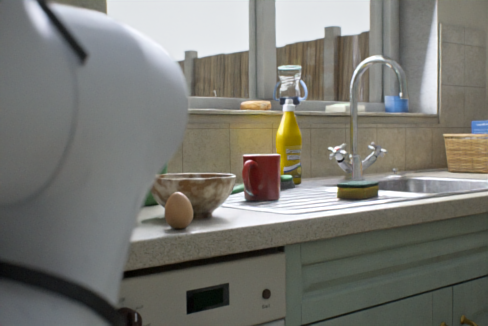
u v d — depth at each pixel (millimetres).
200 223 1053
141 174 365
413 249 1369
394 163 2241
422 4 2428
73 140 325
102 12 1525
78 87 322
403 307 1343
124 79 353
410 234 1350
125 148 355
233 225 1025
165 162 412
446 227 1432
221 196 1106
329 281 1202
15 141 295
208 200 1092
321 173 2013
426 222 1327
